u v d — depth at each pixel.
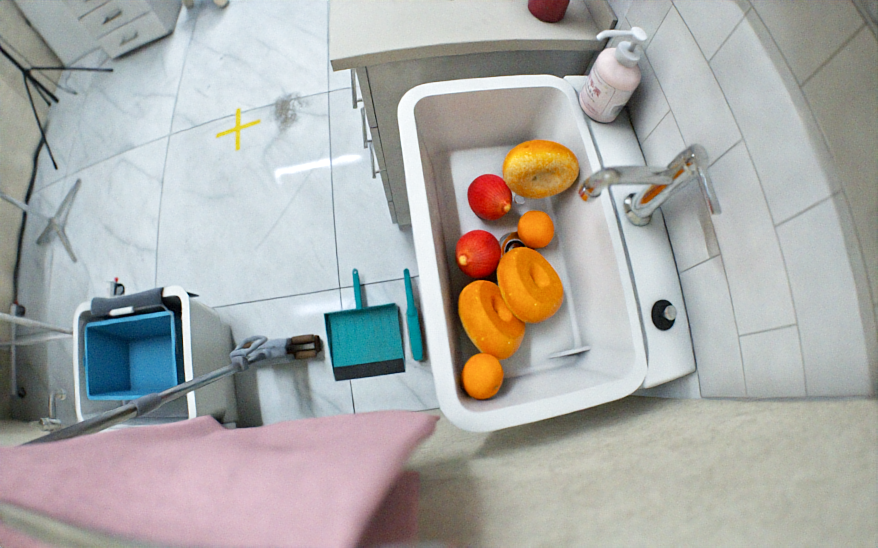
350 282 1.330
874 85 0.147
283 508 0.137
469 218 0.653
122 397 0.876
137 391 1.040
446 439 0.662
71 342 1.246
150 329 1.044
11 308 1.175
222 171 1.431
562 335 0.609
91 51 1.655
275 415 1.218
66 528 0.094
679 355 0.472
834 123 0.201
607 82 0.473
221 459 0.177
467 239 0.577
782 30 0.228
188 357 0.908
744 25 0.275
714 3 0.306
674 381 0.532
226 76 1.553
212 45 1.609
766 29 0.248
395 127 0.787
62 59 1.581
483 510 0.293
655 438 0.364
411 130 0.546
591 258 0.562
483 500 0.318
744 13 0.269
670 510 0.197
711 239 0.415
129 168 1.444
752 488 0.173
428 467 0.477
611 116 0.533
